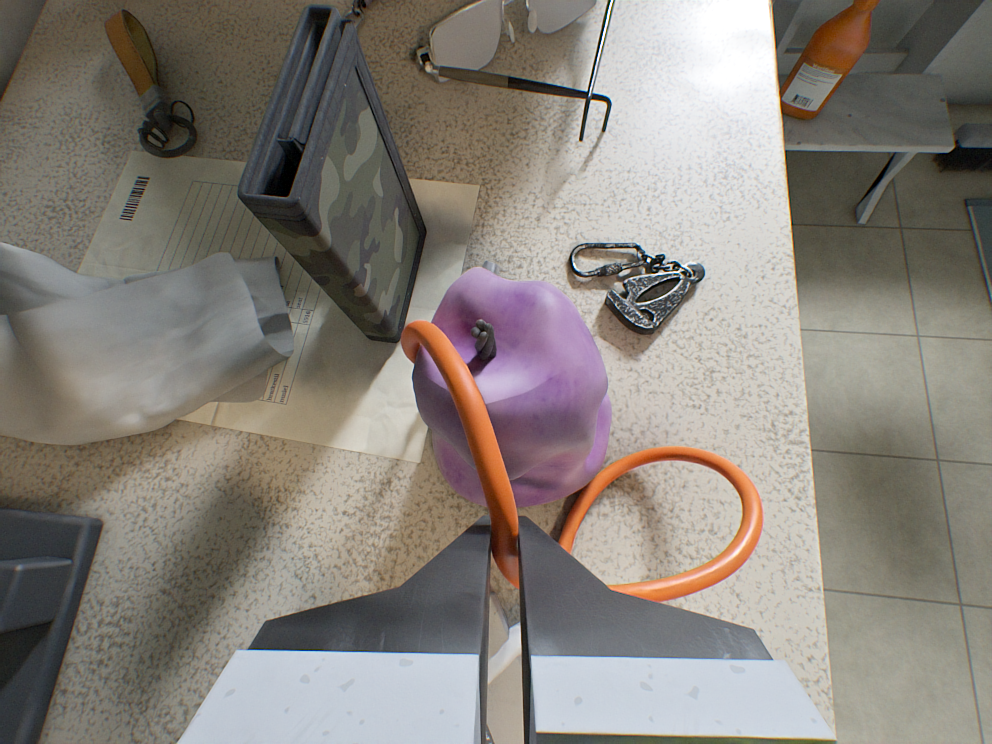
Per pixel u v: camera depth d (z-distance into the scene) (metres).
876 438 1.081
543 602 0.084
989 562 0.995
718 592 0.222
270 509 0.250
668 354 0.255
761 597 0.220
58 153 0.332
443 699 0.063
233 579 0.242
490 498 0.115
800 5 0.946
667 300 0.255
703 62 0.307
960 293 1.157
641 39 0.316
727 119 0.293
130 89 0.343
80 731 0.228
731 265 0.266
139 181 0.318
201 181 0.314
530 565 0.099
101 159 0.327
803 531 0.226
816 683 0.209
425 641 0.074
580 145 0.297
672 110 0.298
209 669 0.231
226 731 0.059
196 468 0.260
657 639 0.074
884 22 1.118
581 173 0.291
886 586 0.999
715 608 0.220
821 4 1.093
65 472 0.266
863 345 1.142
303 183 0.149
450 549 0.108
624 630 0.076
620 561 0.228
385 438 0.255
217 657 0.232
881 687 0.950
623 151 0.293
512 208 0.288
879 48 1.099
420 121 0.313
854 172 1.271
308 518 0.247
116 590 0.245
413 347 0.172
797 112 1.026
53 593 0.229
